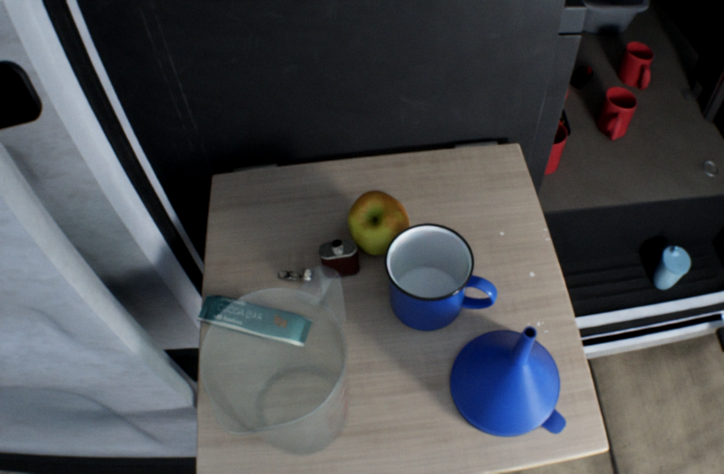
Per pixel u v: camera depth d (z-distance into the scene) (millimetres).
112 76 589
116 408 551
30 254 304
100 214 562
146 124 659
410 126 718
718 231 1300
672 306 1227
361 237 602
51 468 805
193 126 674
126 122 563
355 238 610
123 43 555
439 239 585
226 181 722
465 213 677
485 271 630
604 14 1433
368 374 567
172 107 643
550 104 738
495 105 700
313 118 689
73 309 361
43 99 424
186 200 790
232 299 605
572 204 1160
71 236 589
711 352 1575
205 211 816
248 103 656
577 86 1366
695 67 1333
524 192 692
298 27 574
